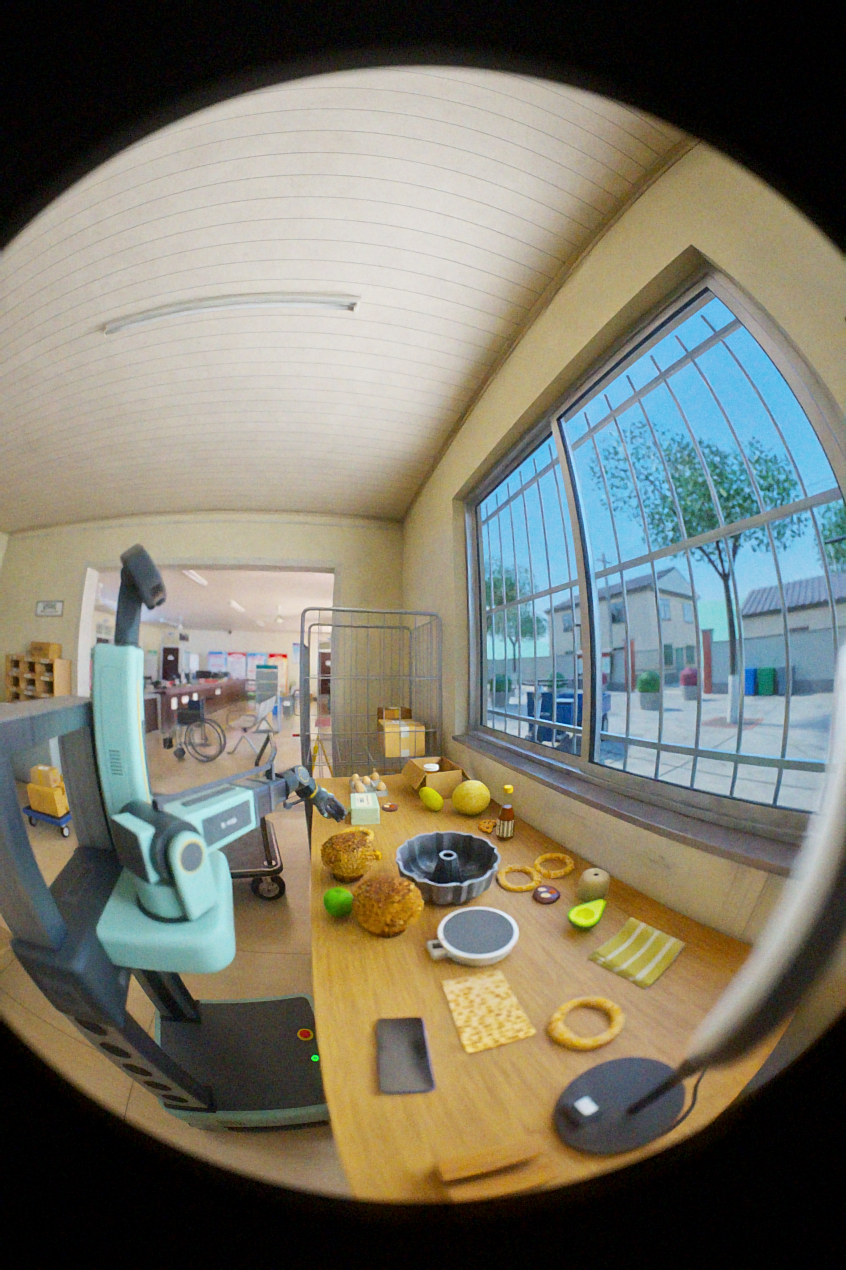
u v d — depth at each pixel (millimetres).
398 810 1169
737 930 234
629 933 370
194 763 3471
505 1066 150
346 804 1205
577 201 283
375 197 362
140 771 456
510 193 319
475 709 1755
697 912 347
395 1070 152
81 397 811
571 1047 157
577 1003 243
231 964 755
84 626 2148
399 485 2507
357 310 885
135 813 341
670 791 590
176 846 322
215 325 810
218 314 755
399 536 3143
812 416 193
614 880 582
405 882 545
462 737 1673
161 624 10390
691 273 264
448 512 1936
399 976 365
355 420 1692
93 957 124
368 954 420
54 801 1067
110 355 677
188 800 459
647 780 668
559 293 716
